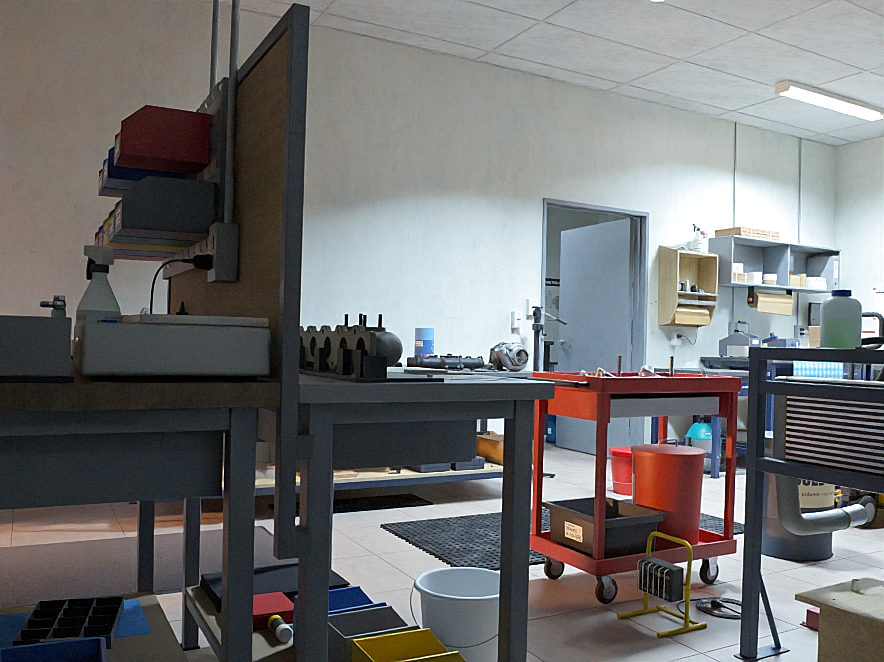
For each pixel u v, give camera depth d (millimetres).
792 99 6169
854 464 2152
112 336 1201
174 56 4550
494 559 3423
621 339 6499
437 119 5406
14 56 4141
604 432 2833
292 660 1841
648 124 6356
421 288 5356
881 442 2084
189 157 1732
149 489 1278
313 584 1362
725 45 5108
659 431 3524
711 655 2423
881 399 2033
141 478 1271
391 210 5242
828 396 2172
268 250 1416
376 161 5185
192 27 4598
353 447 1620
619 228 6556
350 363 1488
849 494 4187
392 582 3100
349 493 4870
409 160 5304
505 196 5683
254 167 1522
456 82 5477
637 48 5208
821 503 3538
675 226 6509
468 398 1478
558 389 3120
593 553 2845
